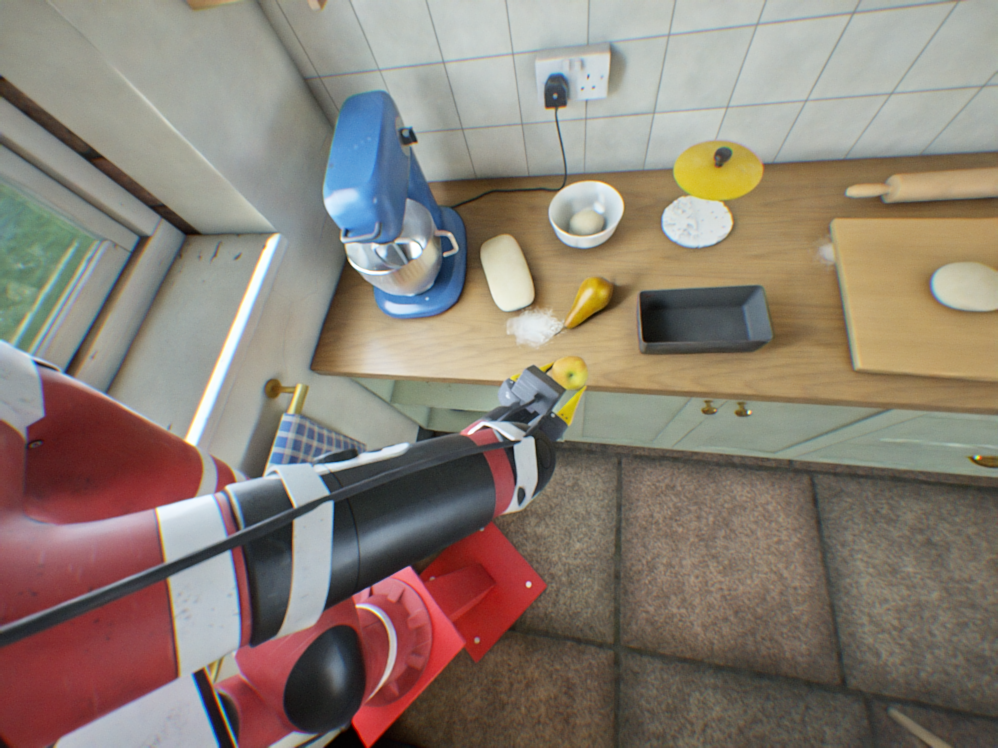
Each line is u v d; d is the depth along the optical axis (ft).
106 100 1.976
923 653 4.106
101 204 2.468
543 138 3.183
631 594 4.753
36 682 0.491
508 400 2.092
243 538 0.577
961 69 2.410
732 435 3.993
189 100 2.147
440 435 5.942
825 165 3.043
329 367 3.154
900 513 4.583
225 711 1.312
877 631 4.234
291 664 1.392
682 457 5.232
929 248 2.591
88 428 0.925
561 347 2.862
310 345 3.205
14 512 0.620
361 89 2.989
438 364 2.989
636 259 3.027
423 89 2.931
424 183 3.048
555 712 4.459
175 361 2.511
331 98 3.087
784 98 2.685
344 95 3.051
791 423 3.403
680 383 2.614
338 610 1.547
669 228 3.006
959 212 2.714
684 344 2.503
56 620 0.411
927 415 2.783
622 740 4.269
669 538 4.903
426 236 3.092
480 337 3.013
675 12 2.321
